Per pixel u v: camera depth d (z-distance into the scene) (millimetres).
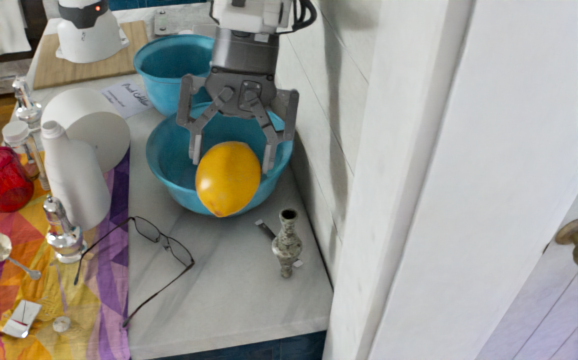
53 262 705
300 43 719
